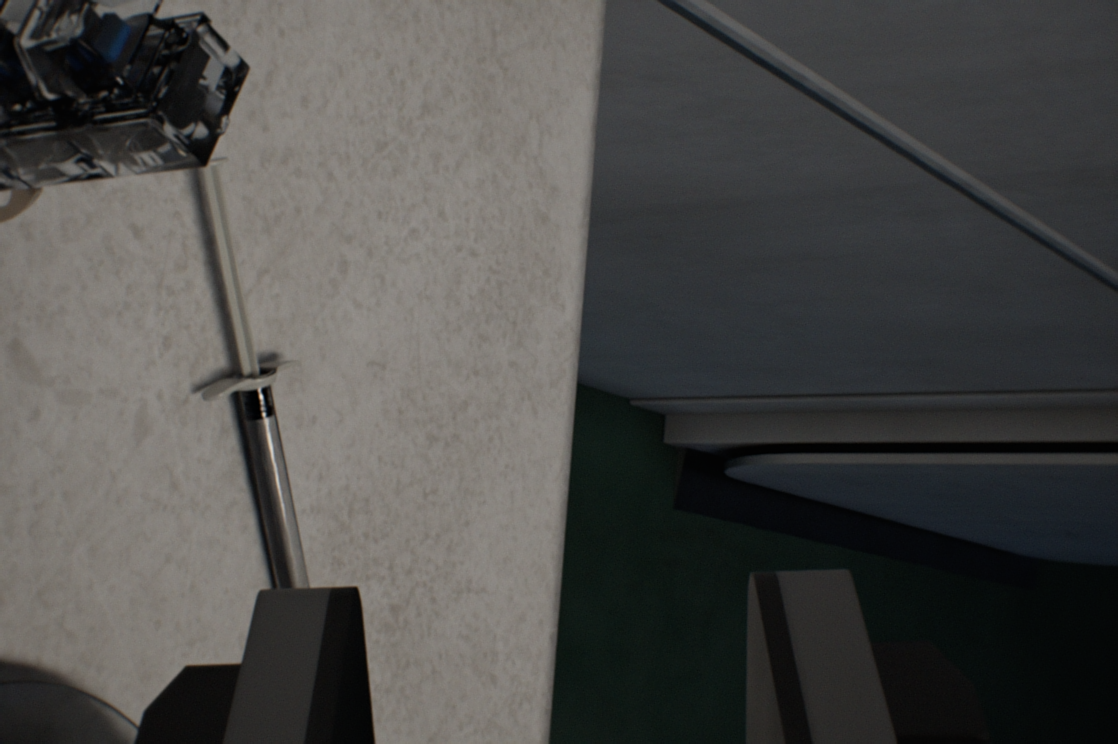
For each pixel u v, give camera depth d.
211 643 0.391
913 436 1.563
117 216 0.373
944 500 1.810
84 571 0.364
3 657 0.348
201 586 0.389
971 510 1.879
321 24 0.424
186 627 0.385
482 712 0.465
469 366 0.465
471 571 0.463
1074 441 1.487
